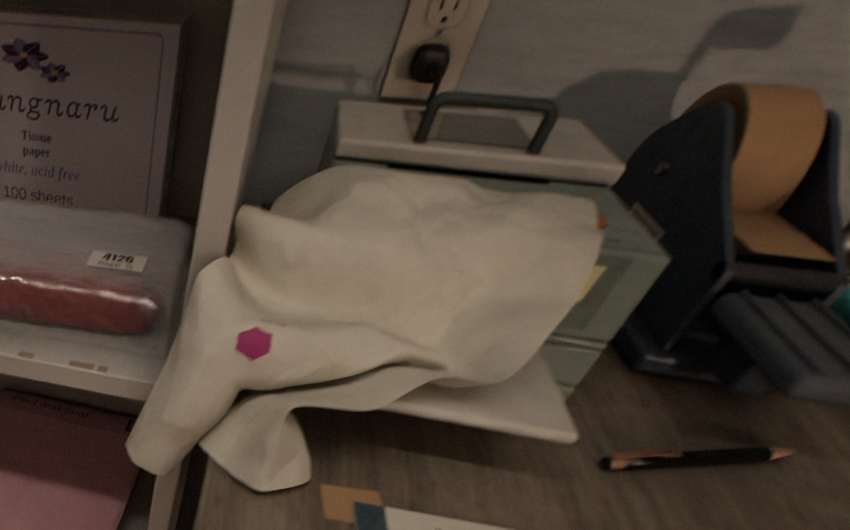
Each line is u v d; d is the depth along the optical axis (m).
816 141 0.444
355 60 0.631
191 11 0.614
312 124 0.680
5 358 0.537
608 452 0.418
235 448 0.396
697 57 0.555
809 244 0.430
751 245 0.428
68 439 0.927
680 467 0.408
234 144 0.366
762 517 0.377
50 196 0.718
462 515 0.377
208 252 0.414
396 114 0.522
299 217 0.446
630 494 0.390
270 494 0.388
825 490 0.394
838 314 0.501
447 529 0.366
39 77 0.636
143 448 0.450
